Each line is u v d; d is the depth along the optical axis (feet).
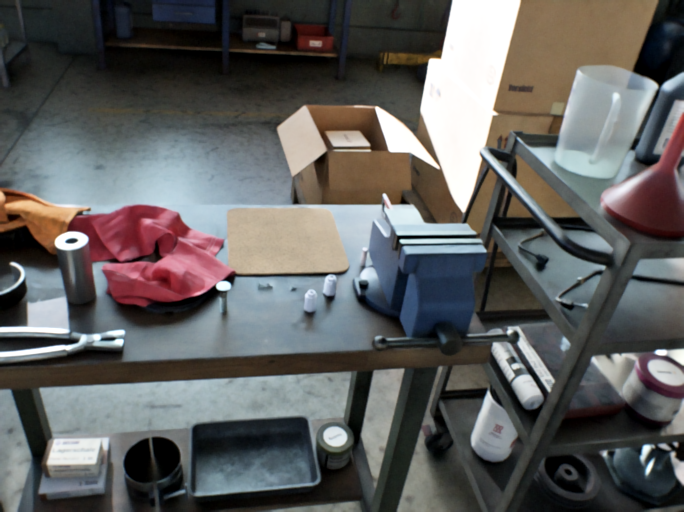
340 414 5.981
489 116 6.920
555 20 6.424
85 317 2.847
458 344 2.594
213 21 14.260
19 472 5.037
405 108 14.214
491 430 4.664
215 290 3.133
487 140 7.039
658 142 3.831
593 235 4.425
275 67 16.001
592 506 4.602
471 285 2.684
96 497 4.277
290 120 8.497
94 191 9.297
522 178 7.463
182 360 2.680
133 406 5.788
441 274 2.664
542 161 3.630
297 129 8.145
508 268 8.632
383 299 3.118
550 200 7.758
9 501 4.801
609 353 3.310
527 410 4.108
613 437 3.971
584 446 3.829
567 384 3.387
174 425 5.648
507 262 8.031
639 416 4.109
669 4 18.144
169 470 4.537
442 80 8.274
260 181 10.170
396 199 7.840
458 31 8.007
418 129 9.273
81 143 10.738
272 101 13.667
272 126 12.359
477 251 2.673
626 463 4.795
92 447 4.347
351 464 4.761
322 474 4.654
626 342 3.282
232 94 13.801
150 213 3.481
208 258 3.261
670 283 3.962
